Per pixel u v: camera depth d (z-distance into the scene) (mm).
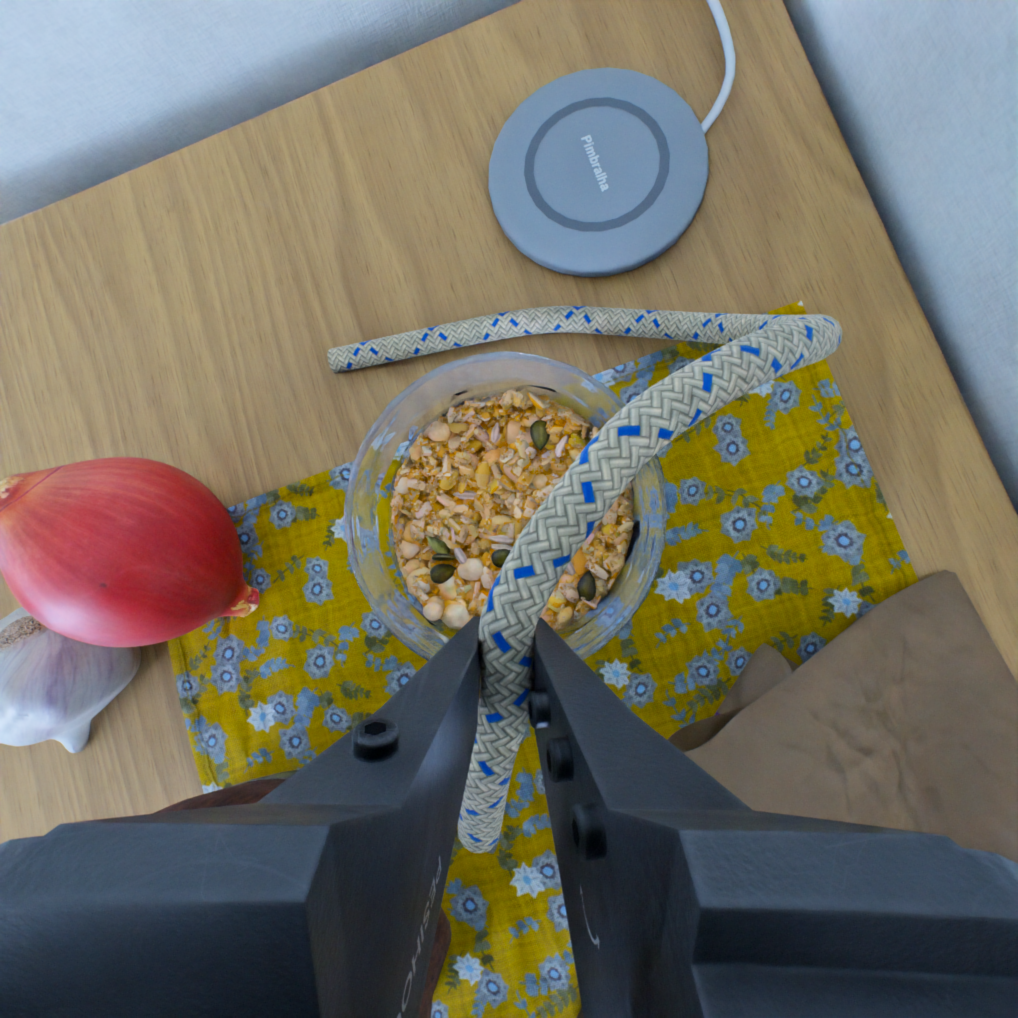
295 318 267
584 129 245
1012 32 170
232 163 281
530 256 247
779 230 239
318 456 258
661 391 109
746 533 228
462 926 228
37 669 210
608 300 247
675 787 70
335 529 253
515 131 249
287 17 273
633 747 77
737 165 245
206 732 252
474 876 229
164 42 267
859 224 235
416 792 72
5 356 288
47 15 245
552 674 97
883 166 238
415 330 249
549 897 224
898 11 206
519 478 183
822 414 228
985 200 196
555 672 98
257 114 317
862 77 233
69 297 287
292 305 268
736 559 227
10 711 209
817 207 238
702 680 225
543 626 117
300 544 254
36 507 192
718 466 232
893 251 232
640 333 232
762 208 241
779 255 238
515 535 183
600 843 67
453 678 95
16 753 265
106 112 290
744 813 62
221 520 225
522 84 263
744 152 245
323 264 268
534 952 223
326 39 289
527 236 244
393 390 257
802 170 241
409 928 73
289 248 272
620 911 63
